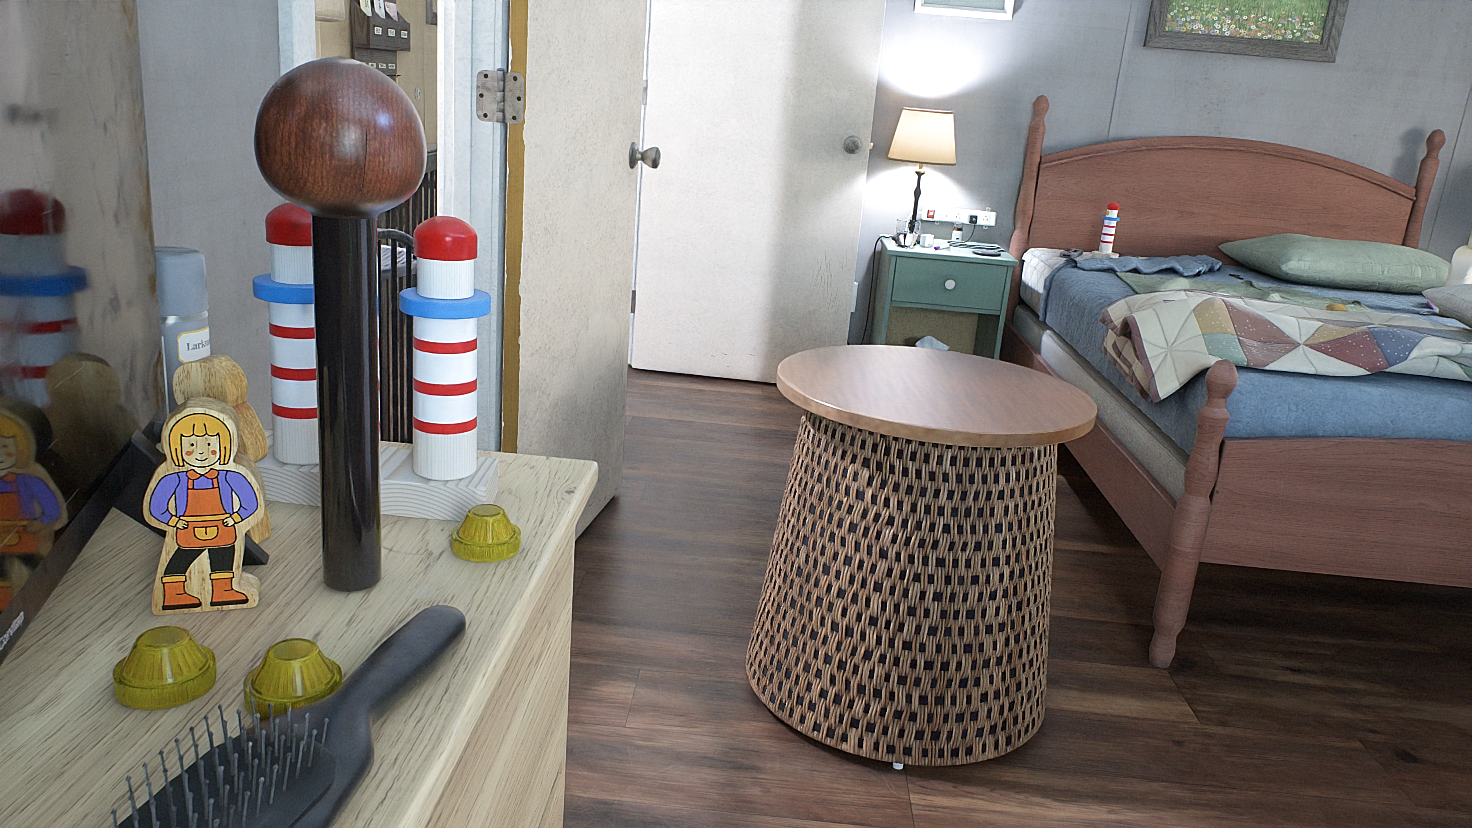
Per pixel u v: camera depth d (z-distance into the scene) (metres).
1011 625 1.825
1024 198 3.906
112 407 0.551
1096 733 1.997
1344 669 2.317
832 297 4.009
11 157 0.418
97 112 0.526
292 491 0.711
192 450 0.543
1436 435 2.136
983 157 3.946
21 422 0.428
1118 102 3.867
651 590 2.403
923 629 1.778
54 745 0.454
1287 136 3.875
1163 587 2.214
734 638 2.226
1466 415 2.131
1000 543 1.774
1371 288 3.505
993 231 4.021
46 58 0.456
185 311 0.716
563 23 2.066
